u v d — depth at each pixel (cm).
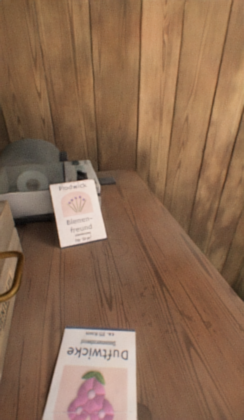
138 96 61.9
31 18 48.9
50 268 34.0
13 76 53.2
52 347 24.2
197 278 31.9
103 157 68.0
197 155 75.0
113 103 61.1
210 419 18.9
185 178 78.5
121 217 45.8
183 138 70.8
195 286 30.7
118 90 59.8
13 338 25.1
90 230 39.4
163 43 56.7
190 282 31.4
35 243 39.2
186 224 89.6
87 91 58.2
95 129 63.6
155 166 73.5
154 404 19.8
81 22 51.1
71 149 64.7
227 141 74.9
